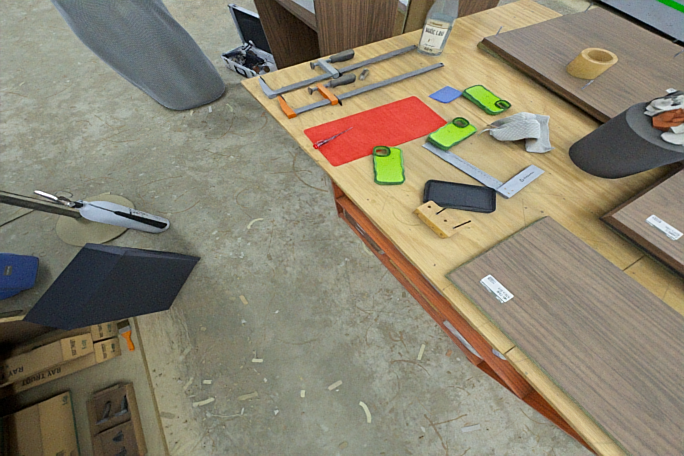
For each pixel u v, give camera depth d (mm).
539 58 664
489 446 871
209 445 855
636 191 524
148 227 1100
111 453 824
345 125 585
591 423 350
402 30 1434
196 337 999
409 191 512
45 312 677
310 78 642
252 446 857
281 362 968
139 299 865
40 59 1735
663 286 437
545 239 453
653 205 429
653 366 367
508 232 476
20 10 1996
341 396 924
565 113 623
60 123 1481
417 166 540
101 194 1274
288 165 1383
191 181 1323
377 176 513
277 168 1373
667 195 439
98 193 1278
